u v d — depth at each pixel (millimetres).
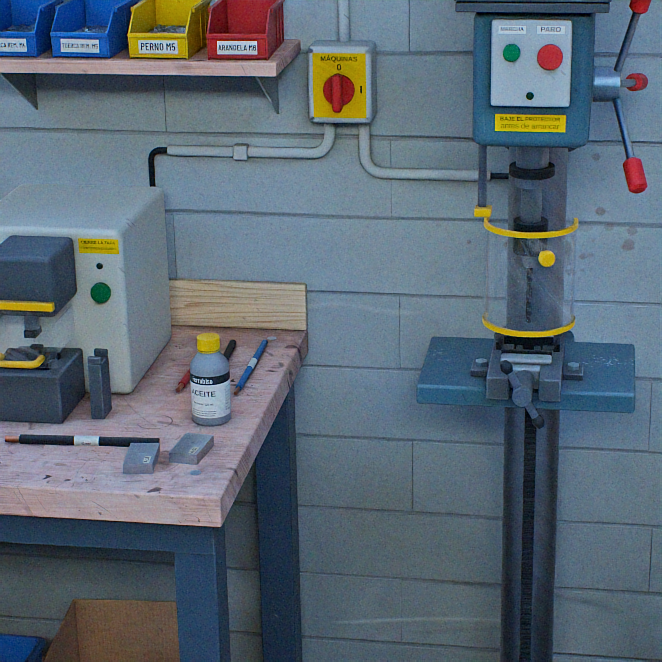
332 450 2818
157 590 2970
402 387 2757
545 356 2266
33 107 2691
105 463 2250
